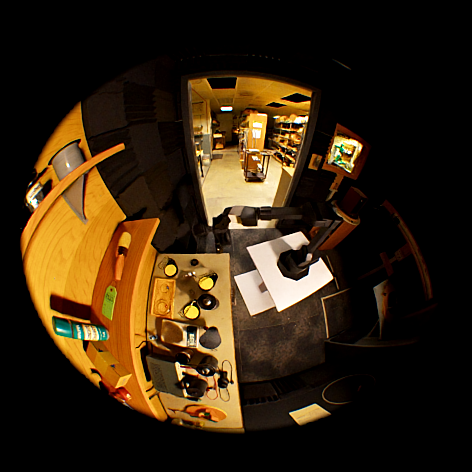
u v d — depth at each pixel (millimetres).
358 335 510
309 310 1136
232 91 1334
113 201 316
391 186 583
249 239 1787
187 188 1176
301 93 881
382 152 500
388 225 746
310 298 1235
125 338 131
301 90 744
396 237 625
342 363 369
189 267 640
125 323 160
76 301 96
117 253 248
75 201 119
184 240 1119
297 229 1944
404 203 455
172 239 877
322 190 1280
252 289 1325
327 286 1316
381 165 614
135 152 350
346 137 2248
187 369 272
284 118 2851
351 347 425
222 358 341
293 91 895
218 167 3585
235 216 375
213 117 4304
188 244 1268
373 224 994
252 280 1395
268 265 663
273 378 572
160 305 484
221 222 411
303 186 1225
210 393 169
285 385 379
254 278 1412
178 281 584
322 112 463
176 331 383
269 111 3707
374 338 292
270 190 2692
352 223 1043
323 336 877
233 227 1927
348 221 1058
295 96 1133
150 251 607
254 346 897
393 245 675
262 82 751
